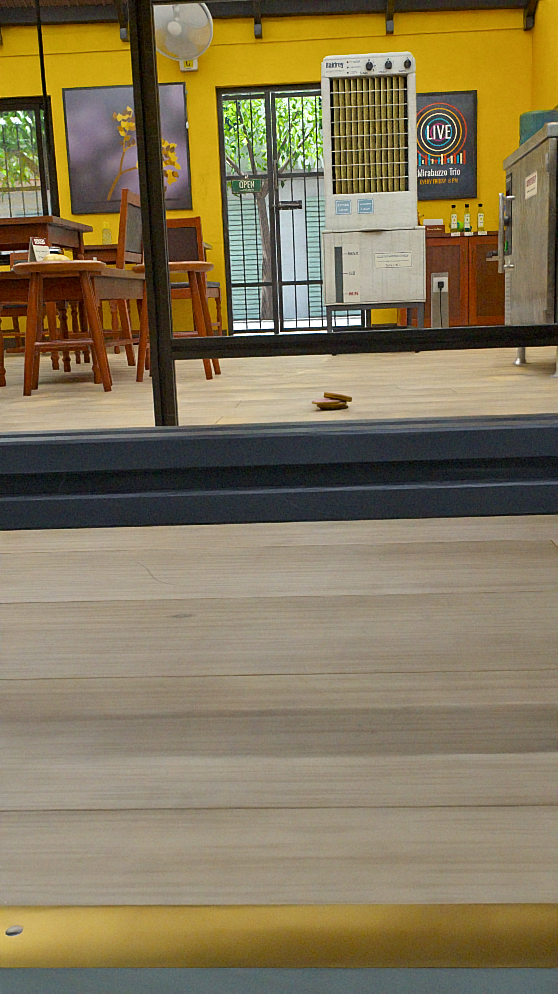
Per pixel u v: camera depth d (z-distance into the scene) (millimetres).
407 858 490
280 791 563
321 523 1243
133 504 457
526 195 3473
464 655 765
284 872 482
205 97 7472
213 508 456
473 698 682
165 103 7476
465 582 961
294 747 618
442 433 444
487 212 7537
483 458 446
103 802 558
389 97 5090
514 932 426
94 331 3384
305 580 990
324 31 7335
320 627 845
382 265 5029
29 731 657
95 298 3732
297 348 1927
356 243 5014
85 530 1256
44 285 3757
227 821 532
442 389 3006
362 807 543
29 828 533
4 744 639
